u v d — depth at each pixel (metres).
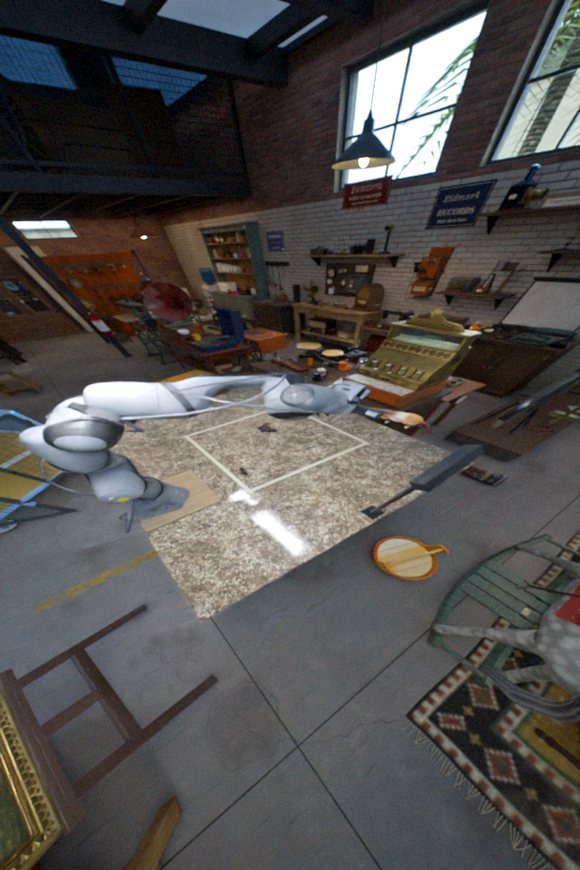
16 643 1.182
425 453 1.113
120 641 1.172
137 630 1.203
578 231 1.763
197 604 0.680
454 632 0.981
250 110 2.590
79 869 0.743
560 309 2.160
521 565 1.365
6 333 5.046
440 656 1.085
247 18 1.789
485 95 1.666
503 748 0.883
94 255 3.845
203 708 0.992
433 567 1.310
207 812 0.809
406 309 3.131
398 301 3.119
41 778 0.541
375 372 1.382
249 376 0.517
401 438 1.202
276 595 1.298
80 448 0.412
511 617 1.139
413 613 1.212
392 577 1.344
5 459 1.545
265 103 2.464
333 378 1.692
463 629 0.963
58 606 1.299
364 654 1.100
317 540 0.811
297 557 0.770
